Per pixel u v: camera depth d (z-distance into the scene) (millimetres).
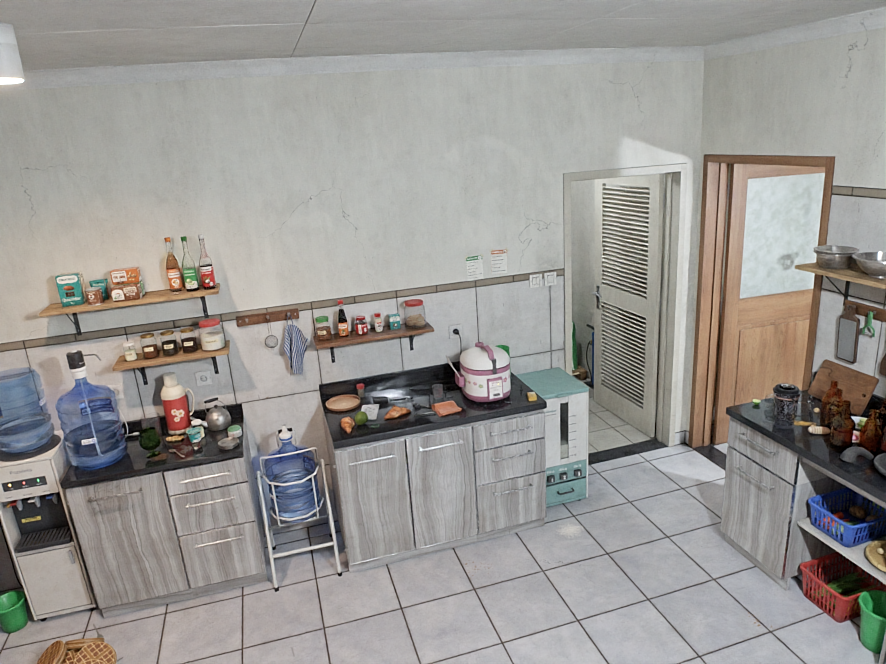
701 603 3088
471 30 2719
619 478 4260
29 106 2933
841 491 2993
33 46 2290
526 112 3645
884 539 2811
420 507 3473
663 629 2946
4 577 3485
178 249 3299
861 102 2911
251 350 3553
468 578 3397
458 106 3523
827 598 2917
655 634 2920
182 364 3463
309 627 3116
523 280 3928
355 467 3293
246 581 3440
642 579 3289
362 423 3350
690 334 4413
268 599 3331
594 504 3986
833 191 3136
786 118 3348
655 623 2986
